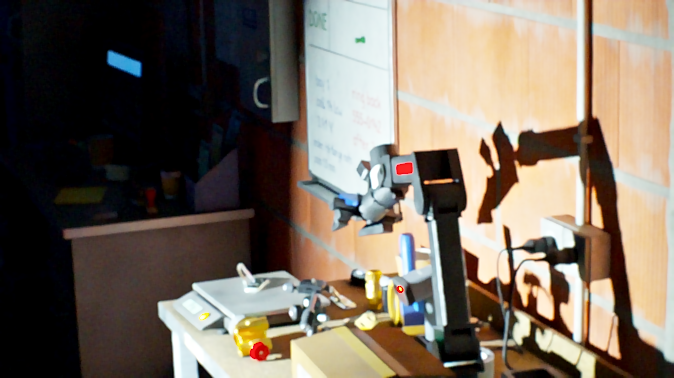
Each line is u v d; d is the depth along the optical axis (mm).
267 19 4164
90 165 5328
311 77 4077
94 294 4526
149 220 4527
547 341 2883
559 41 2809
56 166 5223
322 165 4067
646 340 2623
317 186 4056
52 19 5784
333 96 3933
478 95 3161
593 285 2786
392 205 3001
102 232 4480
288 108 4221
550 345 2873
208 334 3105
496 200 3132
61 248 4651
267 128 4538
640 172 2588
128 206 4704
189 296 3261
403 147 3571
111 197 4831
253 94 4205
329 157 4009
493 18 3056
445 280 2657
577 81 2762
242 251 4668
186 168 4960
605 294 2746
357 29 3725
